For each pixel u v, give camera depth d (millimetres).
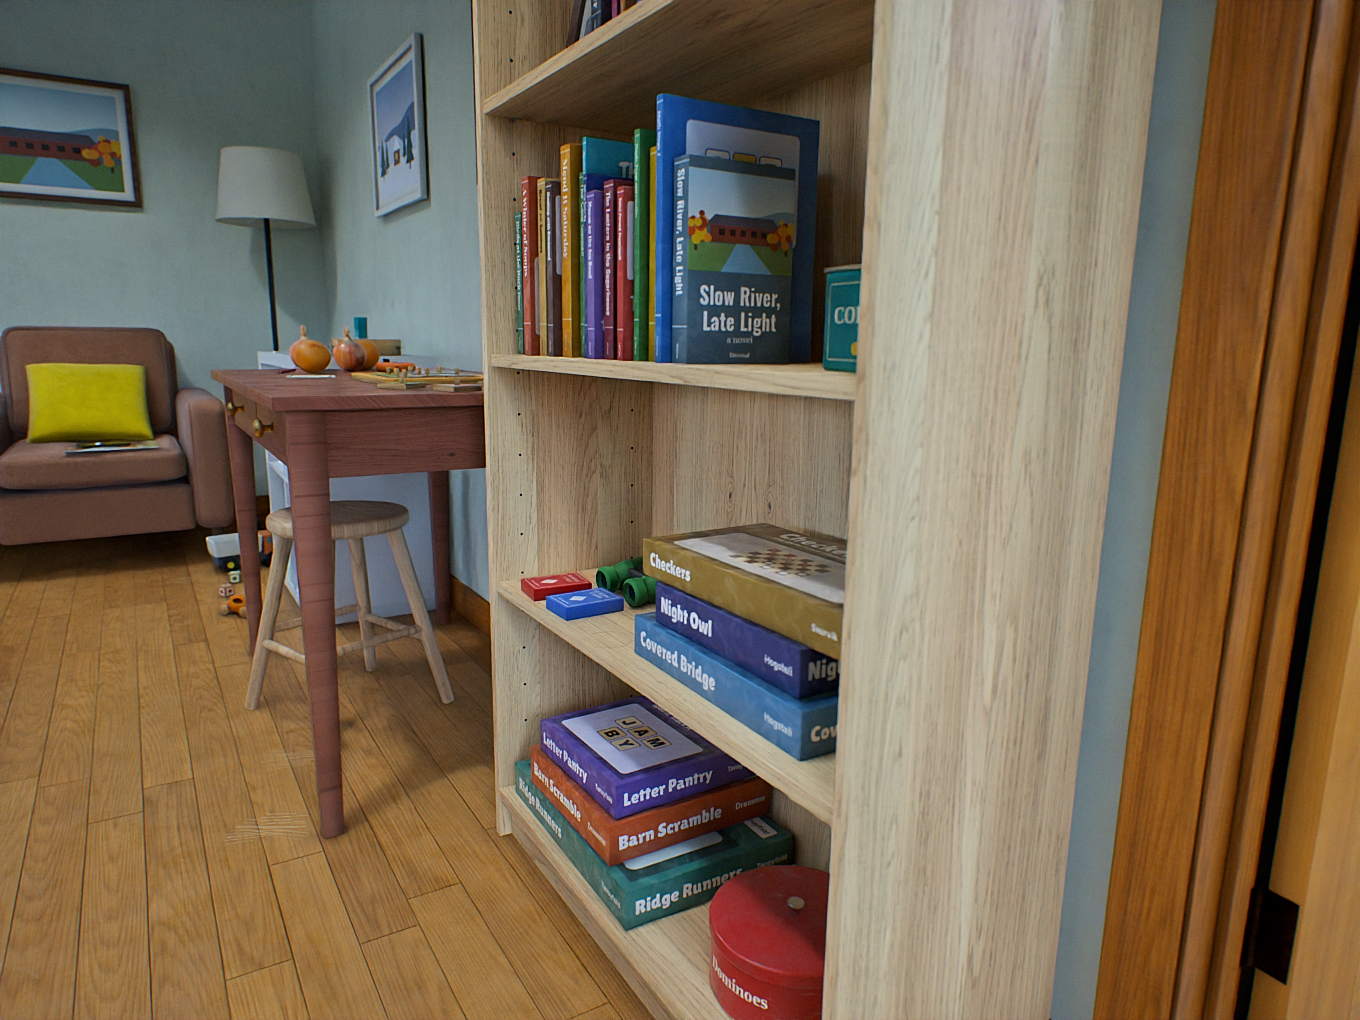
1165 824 822
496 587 1405
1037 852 869
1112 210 757
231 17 3651
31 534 2907
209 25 3616
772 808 1306
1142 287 811
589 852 1203
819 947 966
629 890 1115
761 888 1068
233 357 3872
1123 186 759
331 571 1397
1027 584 785
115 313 3618
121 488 3037
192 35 3592
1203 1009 877
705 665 948
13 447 3084
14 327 3274
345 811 1558
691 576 991
